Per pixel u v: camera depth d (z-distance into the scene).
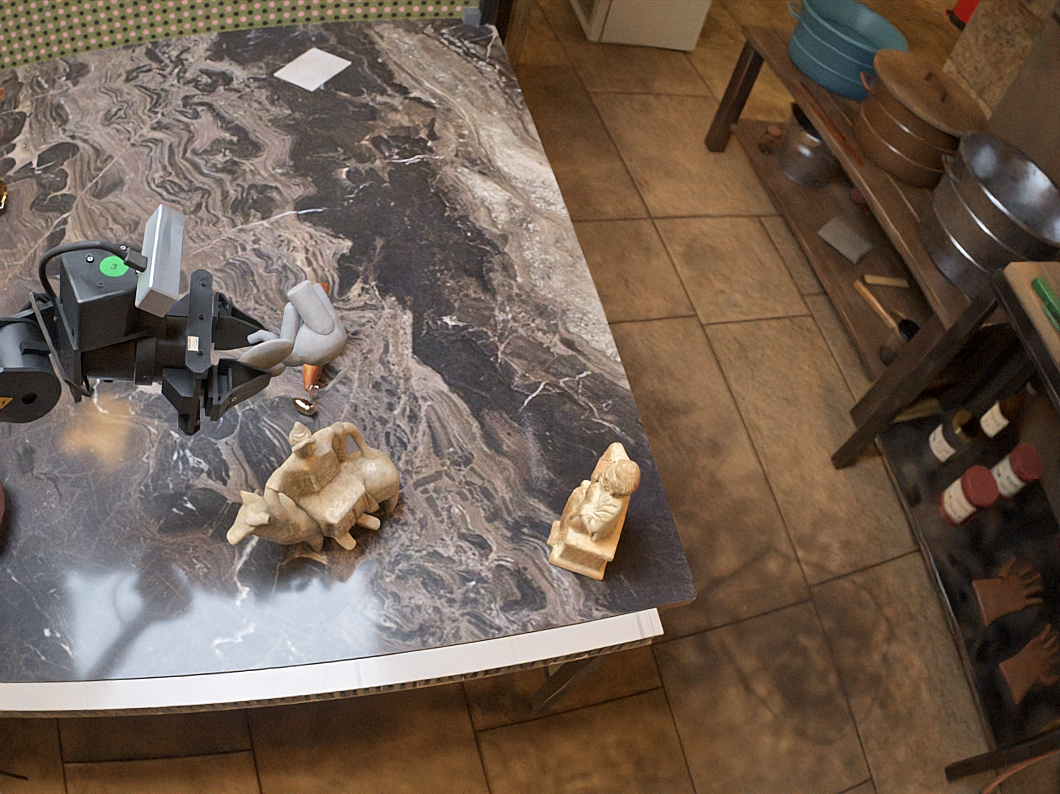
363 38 1.280
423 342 0.942
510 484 0.860
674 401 1.927
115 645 0.683
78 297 0.495
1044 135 1.603
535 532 0.835
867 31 2.052
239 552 0.764
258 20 1.251
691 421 1.904
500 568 0.806
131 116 1.091
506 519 0.837
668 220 2.284
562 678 1.222
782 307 2.175
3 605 0.673
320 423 0.861
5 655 0.646
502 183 1.117
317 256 0.988
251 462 0.821
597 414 0.928
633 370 1.957
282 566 0.766
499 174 1.126
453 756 1.394
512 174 1.131
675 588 0.824
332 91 1.181
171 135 1.077
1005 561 1.609
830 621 1.669
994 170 1.654
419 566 0.792
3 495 0.703
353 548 0.790
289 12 1.256
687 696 1.530
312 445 0.650
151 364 0.579
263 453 0.829
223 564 0.754
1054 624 1.532
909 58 1.776
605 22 2.703
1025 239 1.411
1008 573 1.572
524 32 2.441
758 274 2.230
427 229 1.043
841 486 1.876
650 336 2.026
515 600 0.790
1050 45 1.489
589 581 0.814
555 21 2.837
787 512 1.809
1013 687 1.408
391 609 0.763
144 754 1.273
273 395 0.869
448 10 1.341
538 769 1.405
